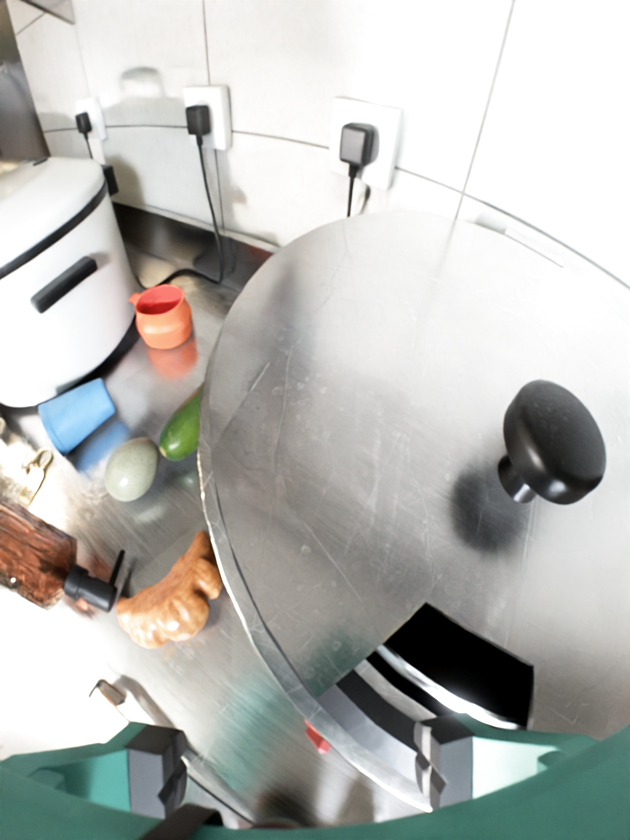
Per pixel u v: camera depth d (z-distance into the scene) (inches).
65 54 16.38
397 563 3.78
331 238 7.79
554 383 3.80
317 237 7.78
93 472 15.07
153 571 12.87
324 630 3.35
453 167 11.61
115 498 14.46
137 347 19.86
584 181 8.76
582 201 9.24
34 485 14.20
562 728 2.62
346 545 3.88
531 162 9.61
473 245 8.37
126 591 12.28
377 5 8.58
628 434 5.04
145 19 12.57
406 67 9.82
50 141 25.05
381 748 2.88
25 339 13.46
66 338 15.30
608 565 3.68
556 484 3.16
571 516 4.11
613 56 5.58
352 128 11.46
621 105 6.35
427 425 4.88
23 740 8.23
